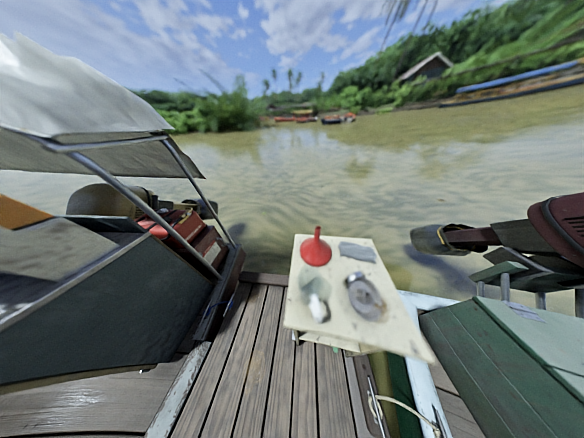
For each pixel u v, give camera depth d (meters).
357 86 27.867
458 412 0.669
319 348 0.786
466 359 0.650
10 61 0.436
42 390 0.821
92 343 0.537
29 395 0.819
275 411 0.660
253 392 0.698
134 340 0.638
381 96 25.377
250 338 0.835
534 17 24.244
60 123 0.421
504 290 0.916
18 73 0.434
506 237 0.941
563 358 0.490
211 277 1.144
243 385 0.717
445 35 24.626
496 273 0.930
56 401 0.786
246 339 0.833
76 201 0.937
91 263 0.520
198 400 0.704
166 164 0.865
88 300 0.511
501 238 0.958
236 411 0.671
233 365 0.764
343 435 0.621
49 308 0.458
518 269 0.873
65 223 0.473
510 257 0.909
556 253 0.821
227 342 0.832
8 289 0.481
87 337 0.525
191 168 0.852
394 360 0.827
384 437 0.574
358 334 0.312
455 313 0.666
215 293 0.999
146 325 0.669
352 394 0.681
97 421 0.720
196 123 15.262
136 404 0.727
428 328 0.794
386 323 0.326
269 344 0.808
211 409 0.683
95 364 0.554
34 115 0.401
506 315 0.552
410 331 0.316
